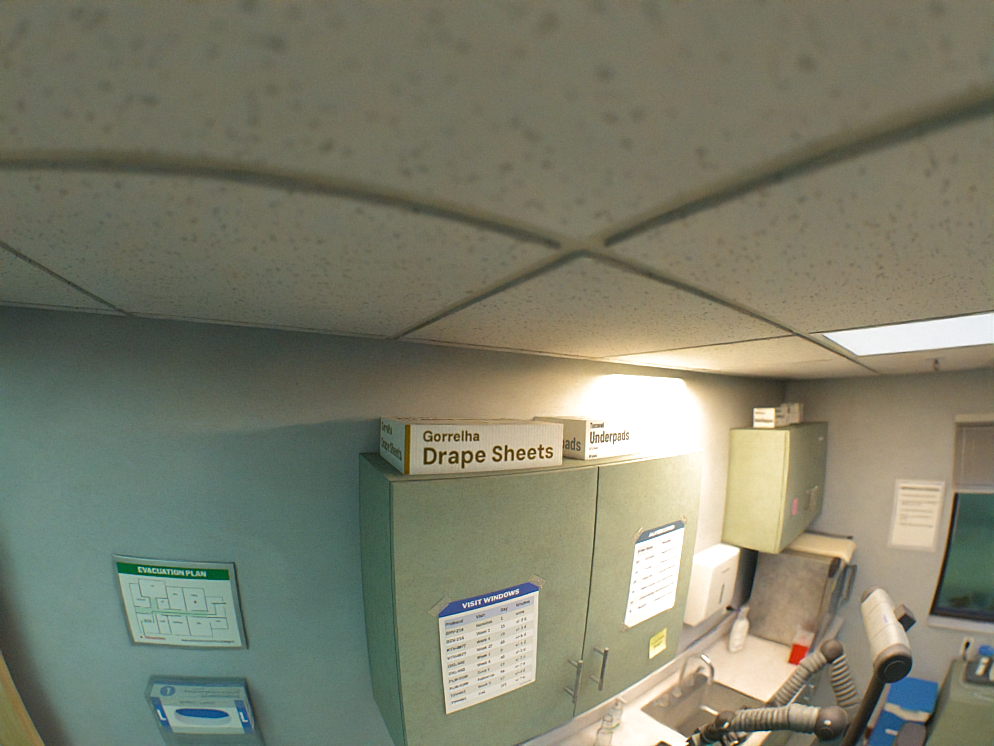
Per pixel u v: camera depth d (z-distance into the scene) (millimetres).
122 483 560
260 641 663
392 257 348
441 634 581
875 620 547
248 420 729
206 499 660
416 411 929
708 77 117
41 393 467
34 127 88
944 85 66
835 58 85
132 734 402
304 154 180
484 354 1037
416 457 655
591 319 602
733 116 136
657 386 1399
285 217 253
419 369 942
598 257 348
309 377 807
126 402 586
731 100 127
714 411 1615
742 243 270
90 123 107
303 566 750
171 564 584
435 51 118
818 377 1798
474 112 156
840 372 1438
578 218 263
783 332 613
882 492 1475
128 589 514
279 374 773
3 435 395
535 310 556
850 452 1701
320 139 169
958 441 1096
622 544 816
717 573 1384
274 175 207
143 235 247
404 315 610
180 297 466
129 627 492
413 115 157
